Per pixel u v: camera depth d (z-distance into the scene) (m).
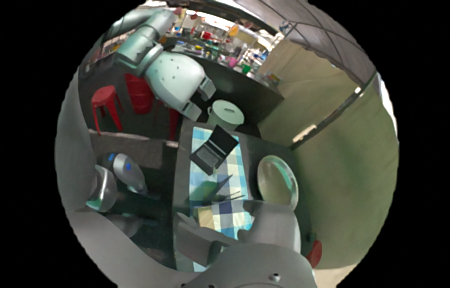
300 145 1.344
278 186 0.499
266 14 1.279
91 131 0.659
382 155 0.280
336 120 0.802
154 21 0.073
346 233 0.458
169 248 0.646
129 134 0.942
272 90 1.286
